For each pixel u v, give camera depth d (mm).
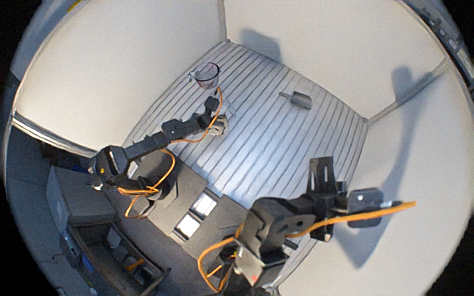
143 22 446
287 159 746
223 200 651
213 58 971
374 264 209
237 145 771
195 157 751
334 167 733
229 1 680
